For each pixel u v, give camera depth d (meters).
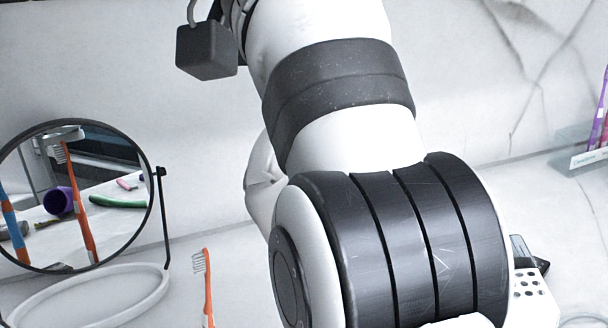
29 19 0.767
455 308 0.234
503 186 1.206
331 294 0.219
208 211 1.003
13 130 0.815
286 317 0.249
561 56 1.214
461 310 0.235
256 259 0.986
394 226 0.226
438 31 1.055
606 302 0.993
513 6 1.105
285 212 0.238
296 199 0.233
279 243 0.240
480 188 0.243
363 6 0.265
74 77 0.821
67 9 0.781
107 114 0.861
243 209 1.032
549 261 1.054
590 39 1.230
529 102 1.229
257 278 0.955
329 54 0.252
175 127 0.915
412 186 0.237
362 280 0.218
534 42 1.166
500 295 0.241
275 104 0.260
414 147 0.253
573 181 1.244
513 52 1.153
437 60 1.081
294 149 0.258
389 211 0.228
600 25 1.226
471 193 0.241
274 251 0.247
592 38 1.232
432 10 1.031
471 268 0.235
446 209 0.235
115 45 0.826
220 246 1.000
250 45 0.266
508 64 1.160
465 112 1.163
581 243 1.099
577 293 1.002
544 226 1.125
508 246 0.243
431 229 0.230
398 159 0.246
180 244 0.994
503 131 1.232
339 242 0.218
